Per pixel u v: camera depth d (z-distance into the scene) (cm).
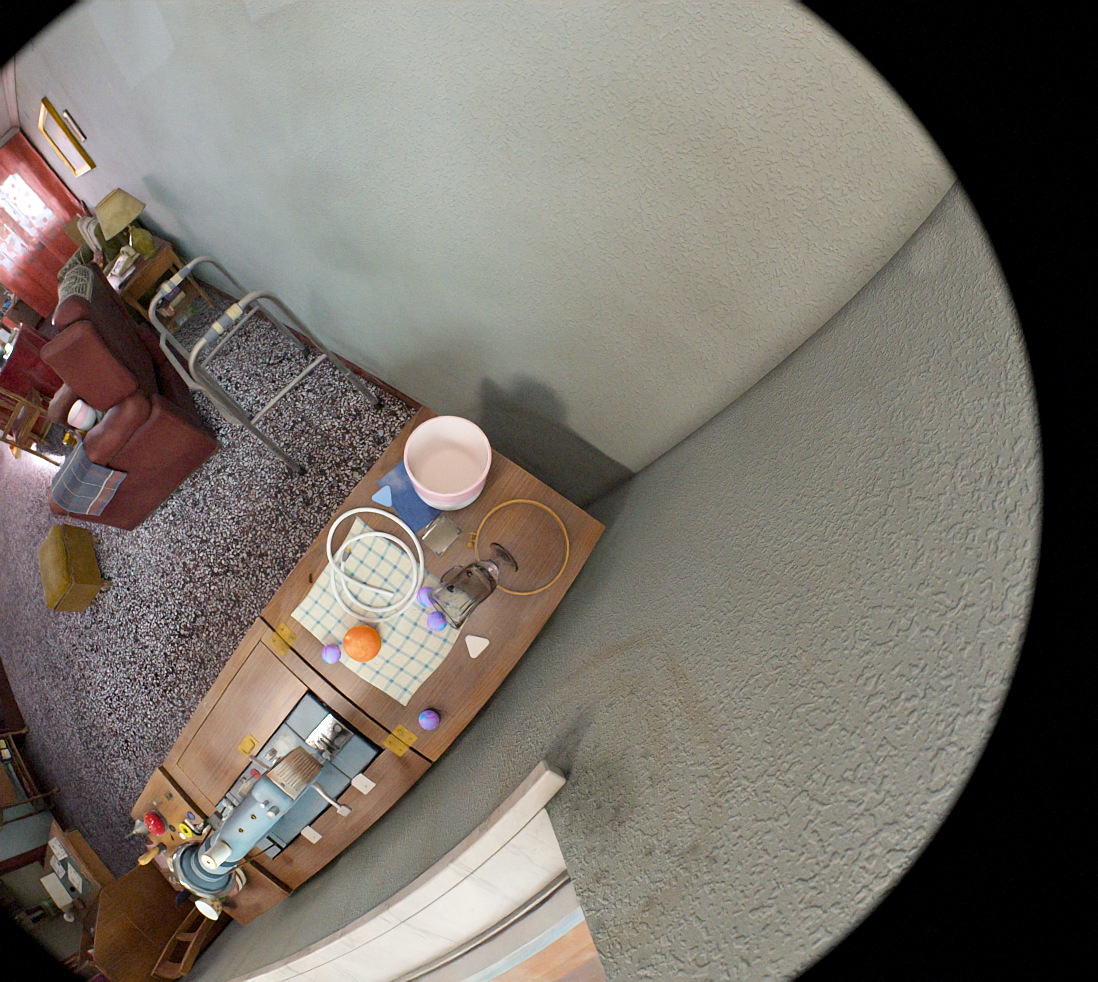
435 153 39.5
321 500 146.9
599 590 58.3
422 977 15.9
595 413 75.3
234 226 97.1
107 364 83.9
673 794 14.7
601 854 14.9
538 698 49.1
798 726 9.9
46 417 179.1
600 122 23.2
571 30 13.8
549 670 53.8
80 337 68.5
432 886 22.8
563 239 42.5
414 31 19.8
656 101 17.1
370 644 53.1
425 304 81.3
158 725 120.4
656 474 66.0
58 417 114.4
